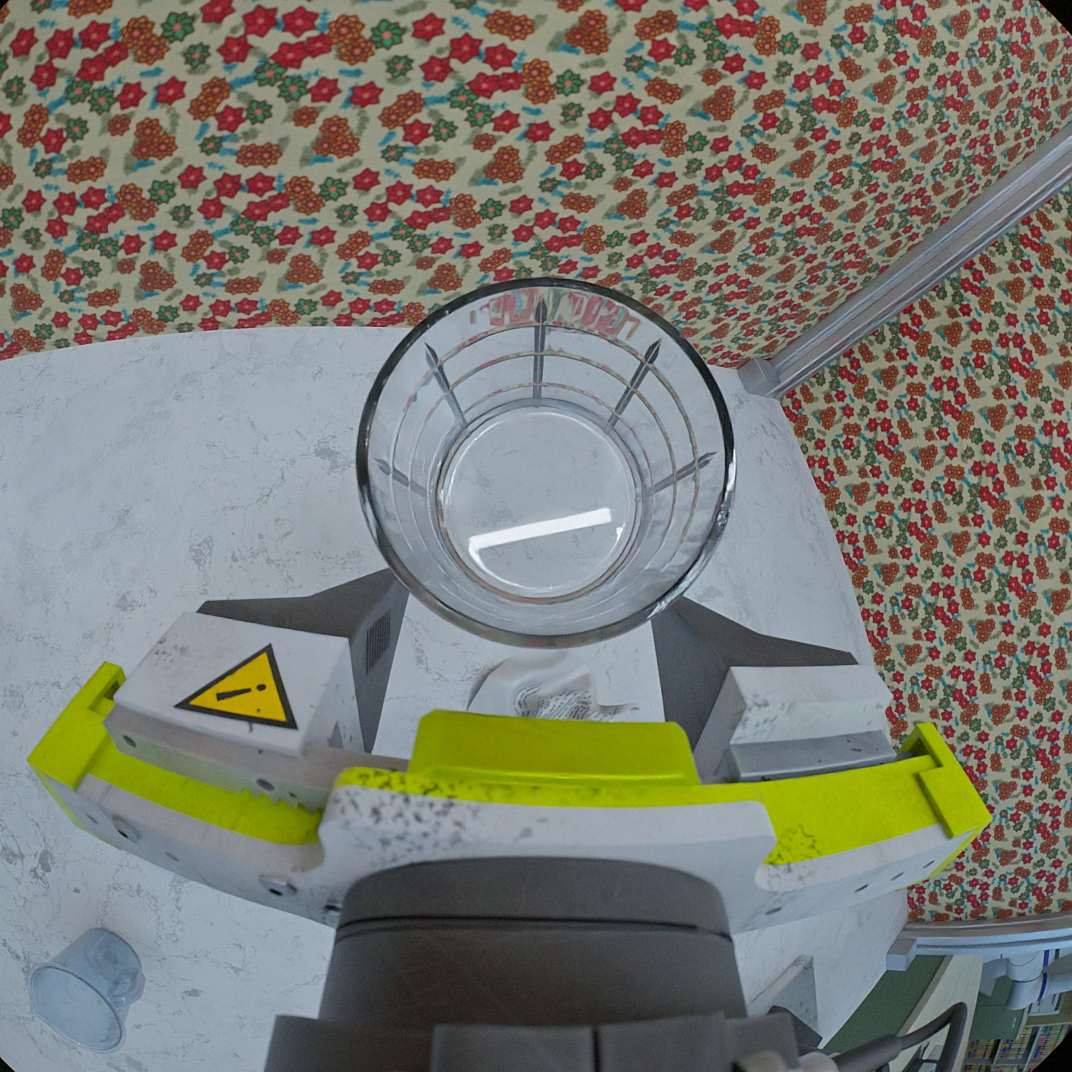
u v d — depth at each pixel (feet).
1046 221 0.796
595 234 1.131
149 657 0.241
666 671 0.419
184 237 0.753
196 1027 0.470
